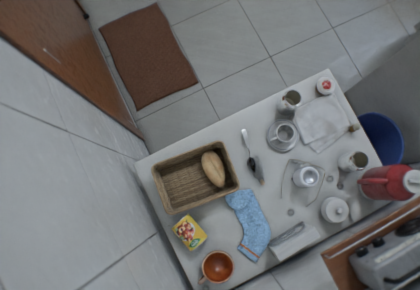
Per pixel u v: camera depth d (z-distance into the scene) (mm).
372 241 663
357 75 2017
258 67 2022
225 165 1185
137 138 1767
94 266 543
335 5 2080
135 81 2001
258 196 1177
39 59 730
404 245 596
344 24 2062
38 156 537
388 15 2074
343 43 2045
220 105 1989
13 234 373
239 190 1160
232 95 1998
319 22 2063
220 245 1154
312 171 1085
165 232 1161
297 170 1150
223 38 2046
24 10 820
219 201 1174
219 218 1167
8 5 713
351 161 1079
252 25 2060
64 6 1445
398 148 1575
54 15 1156
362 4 2082
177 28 2054
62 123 729
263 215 1164
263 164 1192
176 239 1157
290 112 1165
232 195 1159
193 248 1085
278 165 1192
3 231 357
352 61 2031
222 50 2035
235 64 2023
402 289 611
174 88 1994
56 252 448
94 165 818
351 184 1183
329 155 1197
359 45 2044
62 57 1002
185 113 1982
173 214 1078
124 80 1999
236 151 1198
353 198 1176
